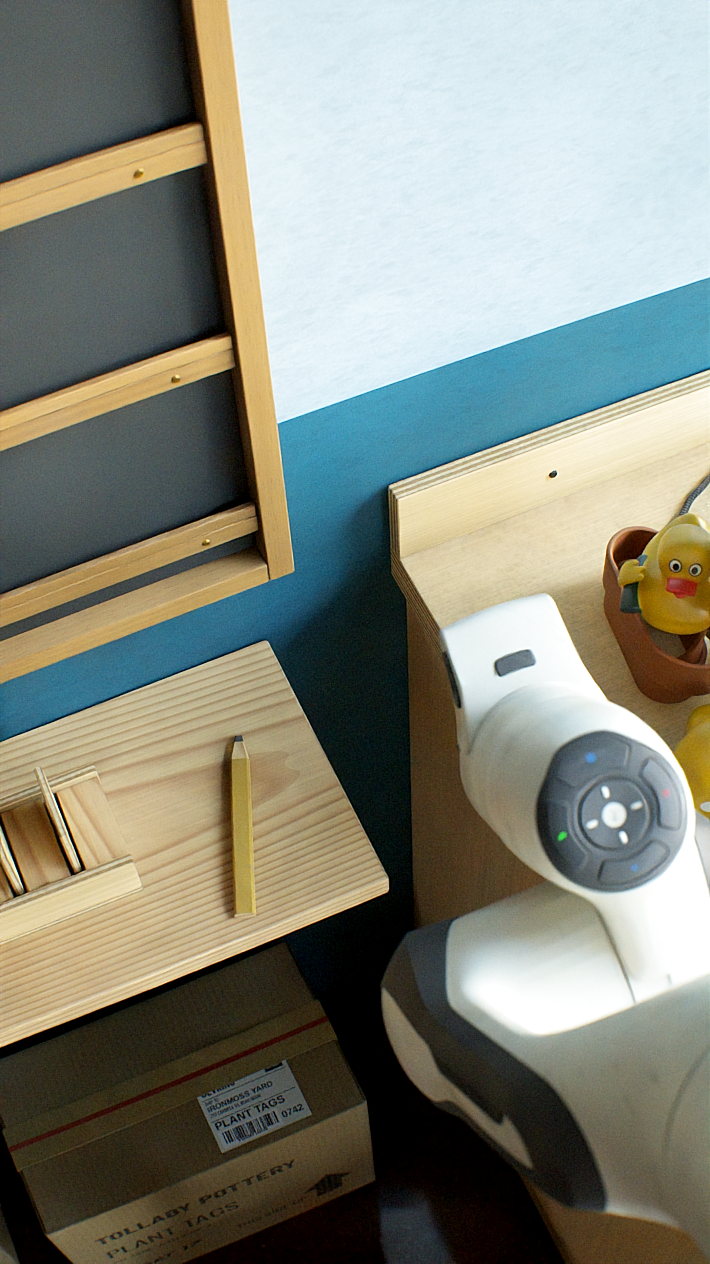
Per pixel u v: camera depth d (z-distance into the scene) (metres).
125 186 0.815
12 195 0.787
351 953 1.777
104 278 0.877
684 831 0.671
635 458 1.223
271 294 0.961
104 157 0.794
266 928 1.086
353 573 1.219
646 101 0.959
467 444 1.156
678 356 1.180
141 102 0.794
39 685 1.161
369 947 1.785
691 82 0.961
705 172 1.033
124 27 0.753
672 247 1.080
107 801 1.107
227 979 1.615
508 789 0.702
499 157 0.948
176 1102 1.534
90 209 0.835
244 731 1.183
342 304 0.993
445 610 1.165
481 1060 0.611
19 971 1.073
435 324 1.043
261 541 1.098
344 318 1.003
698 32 0.929
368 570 1.225
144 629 1.163
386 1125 1.829
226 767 1.165
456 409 1.120
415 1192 1.776
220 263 0.894
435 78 0.879
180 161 0.817
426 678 1.299
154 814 1.144
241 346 0.936
